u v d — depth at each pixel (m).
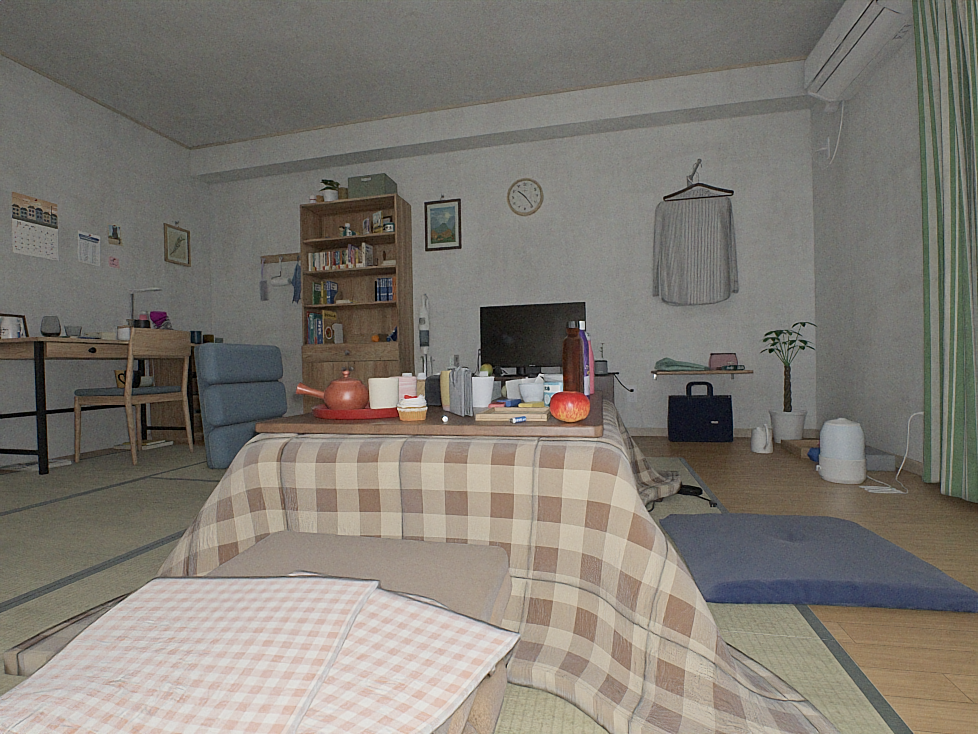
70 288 3.039
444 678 0.454
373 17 2.527
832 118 2.793
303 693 0.425
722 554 1.149
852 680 0.767
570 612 0.819
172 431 3.529
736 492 1.891
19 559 1.332
